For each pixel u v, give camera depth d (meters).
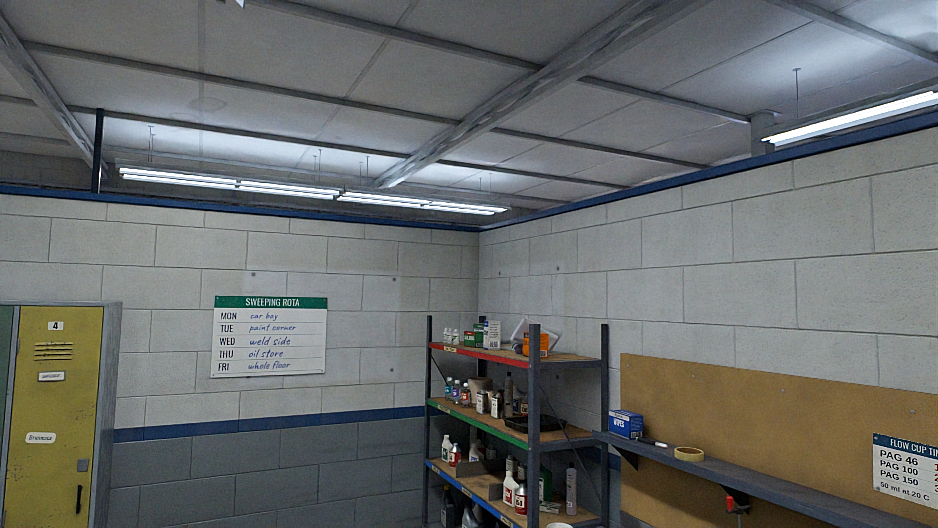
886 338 1.469
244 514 2.930
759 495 1.560
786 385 1.678
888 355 1.463
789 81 4.501
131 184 7.729
